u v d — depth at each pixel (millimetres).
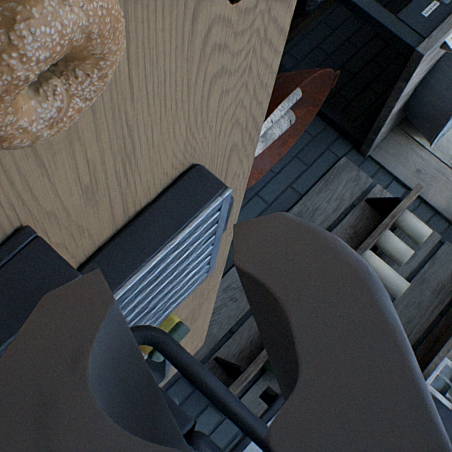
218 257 1008
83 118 403
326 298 126
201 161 632
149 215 591
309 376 111
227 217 714
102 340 141
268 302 140
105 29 302
